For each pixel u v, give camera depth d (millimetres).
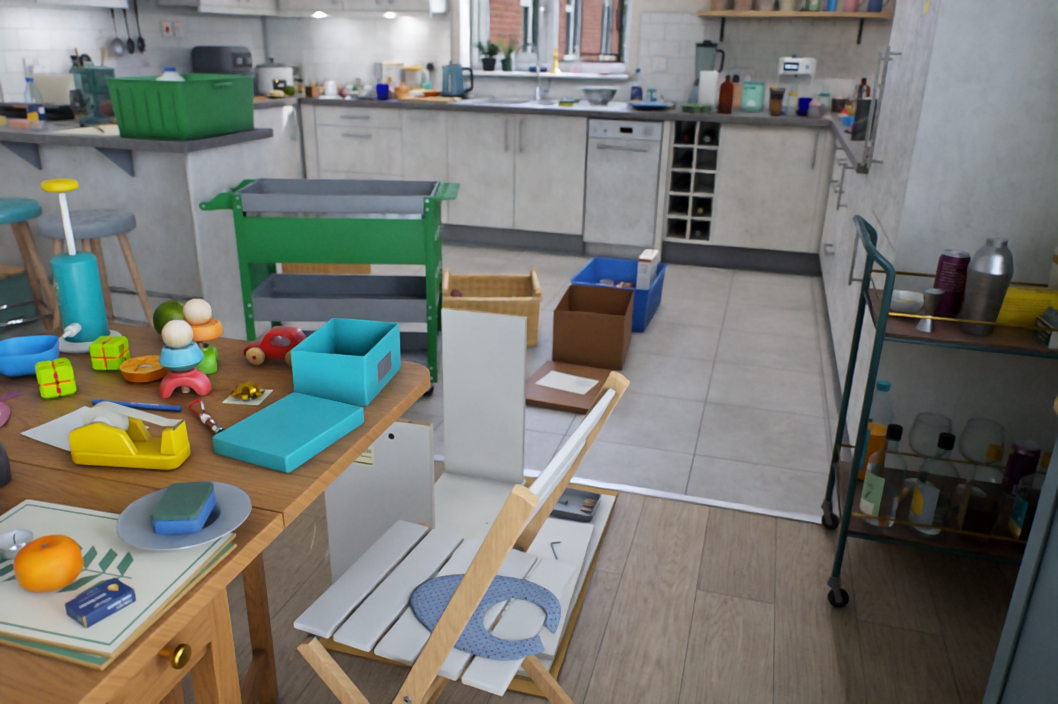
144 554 915
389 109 5239
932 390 2228
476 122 5105
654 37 5194
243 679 1772
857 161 2945
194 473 1105
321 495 2482
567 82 5442
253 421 1199
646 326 3950
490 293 4009
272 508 1027
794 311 4257
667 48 5194
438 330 3402
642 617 1984
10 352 1445
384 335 1450
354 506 1795
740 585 2108
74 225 2933
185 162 3453
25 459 1132
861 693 1765
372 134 5330
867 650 1890
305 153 5514
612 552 2233
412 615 1277
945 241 2093
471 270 4891
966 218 2061
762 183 4762
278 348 1460
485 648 1205
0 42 3948
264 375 1426
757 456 2764
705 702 1733
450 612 1059
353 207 2870
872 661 1857
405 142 5284
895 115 2418
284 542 2250
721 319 4114
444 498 2437
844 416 2237
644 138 4851
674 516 2407
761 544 2281
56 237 2936
